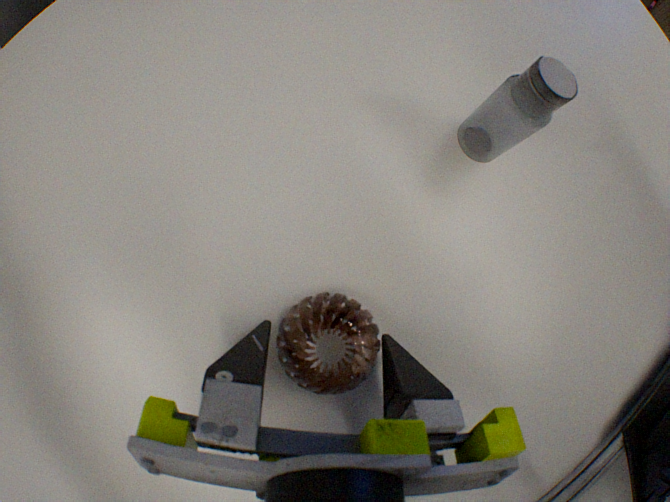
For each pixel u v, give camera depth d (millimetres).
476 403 228
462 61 245
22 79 202
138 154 213
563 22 267
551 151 249
